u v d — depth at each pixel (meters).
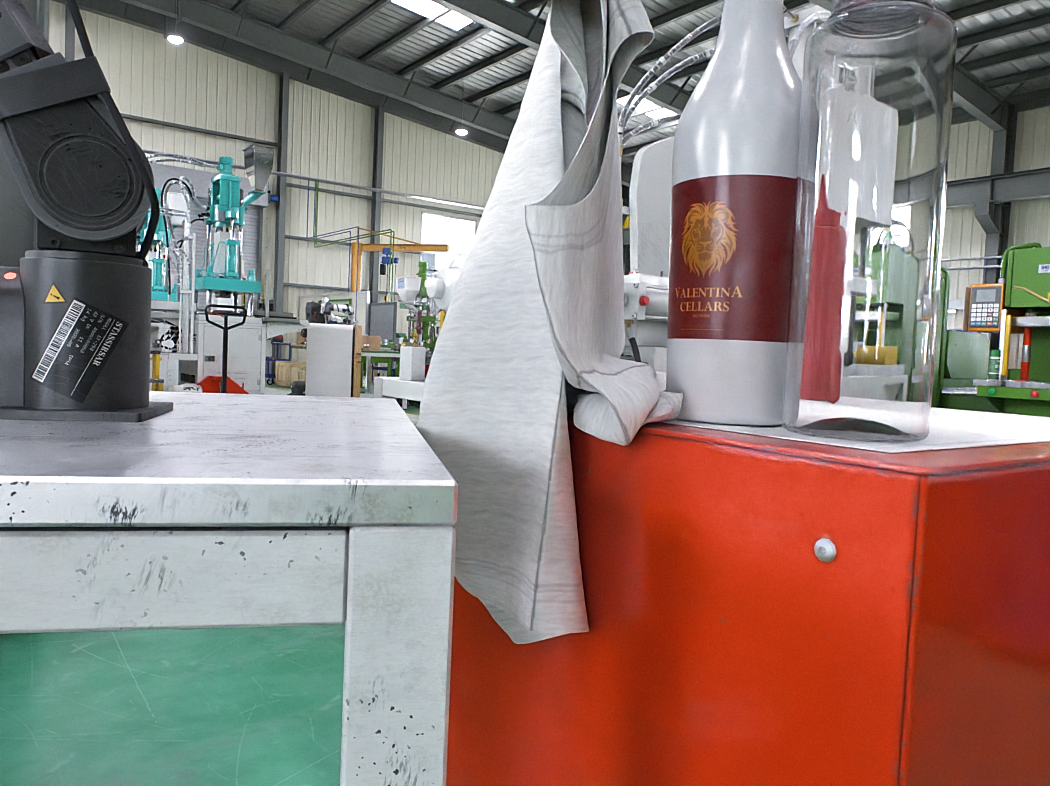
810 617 0.340
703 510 0.388
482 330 0.467
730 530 0.375
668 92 18.173
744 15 0.450
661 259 3.342
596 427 0.431
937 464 0.315
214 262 8.570
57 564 0.256
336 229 20.481
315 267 20.207
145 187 0.416
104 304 0.423
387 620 0.277
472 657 0.552
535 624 0.428
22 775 1.623
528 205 0.419
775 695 0.354
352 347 9.119
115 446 0.327
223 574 0.266
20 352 0.421
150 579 0.262
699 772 0.389
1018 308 5.794
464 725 0.560
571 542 0.439
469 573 0.484
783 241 0.435
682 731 0.398
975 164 17.738
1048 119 16.592
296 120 19.687
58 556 0.255
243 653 2.305
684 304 0.454
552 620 0.428
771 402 0.442
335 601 0.274
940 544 0.311
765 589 0.359
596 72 0.473
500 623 0.481
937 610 0.313
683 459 0.398
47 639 2.343
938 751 0.321
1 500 0.249
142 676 2.119
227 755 1.738
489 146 22.728
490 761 0.534
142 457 0.301
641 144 22.993
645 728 0.419
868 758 0.319
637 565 0.424
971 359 7.405
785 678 0.350
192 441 0.353
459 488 0.473
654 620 0.414
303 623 0.273
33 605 0.255
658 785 0.411
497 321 0.466
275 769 1.690
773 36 0.447
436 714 0.282
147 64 17.660
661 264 3.344
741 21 0.450
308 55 18.419
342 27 17.870
